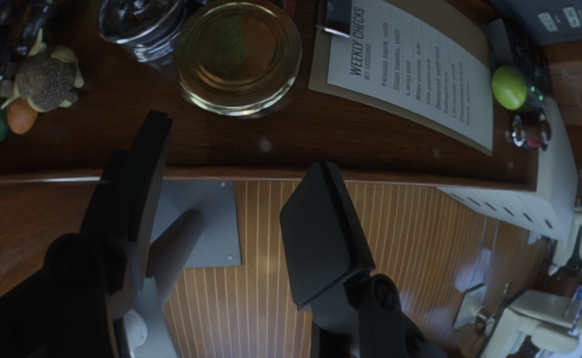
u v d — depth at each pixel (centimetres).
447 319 151.1
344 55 21.7
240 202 114.1
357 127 23.6
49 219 49.7
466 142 25.3
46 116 18.6
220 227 113.6
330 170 7.4
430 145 25.0
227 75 13.6
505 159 27.6
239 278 120.2
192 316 121.0
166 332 39.5
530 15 14.0
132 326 35.7
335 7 19.6
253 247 118.4
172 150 21.8
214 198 111.1
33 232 41.4
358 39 21.5
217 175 20.8
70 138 19.8
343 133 23.5
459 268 142.1
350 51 21.7
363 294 5.4
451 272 141.1
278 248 120.0
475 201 103.3
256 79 13.9
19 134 17.9
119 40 14.2
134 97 20.4
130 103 20.4
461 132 24.7
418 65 22.7
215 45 13.2
